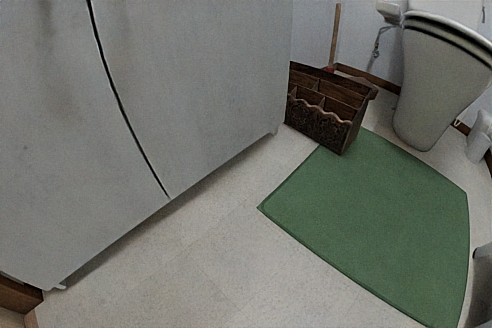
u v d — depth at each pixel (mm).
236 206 393
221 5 210
